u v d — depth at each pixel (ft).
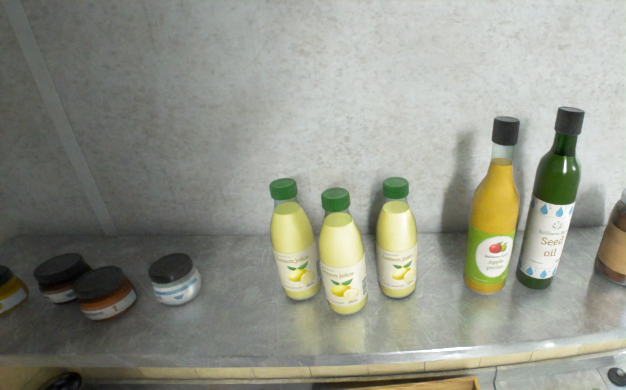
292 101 1.621
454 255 1.866
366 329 1.358
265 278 1.591
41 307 1.272
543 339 1.349
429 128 1.779
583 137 1.915
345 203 1.226
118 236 1.797
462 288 1.623
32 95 1.416
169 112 1.555
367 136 1.756
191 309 1.362
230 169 1.735
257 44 1.478
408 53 1.592
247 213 1.868
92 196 1.686
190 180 1.731
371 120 1.720
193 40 1.427
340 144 1.757
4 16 1.254
